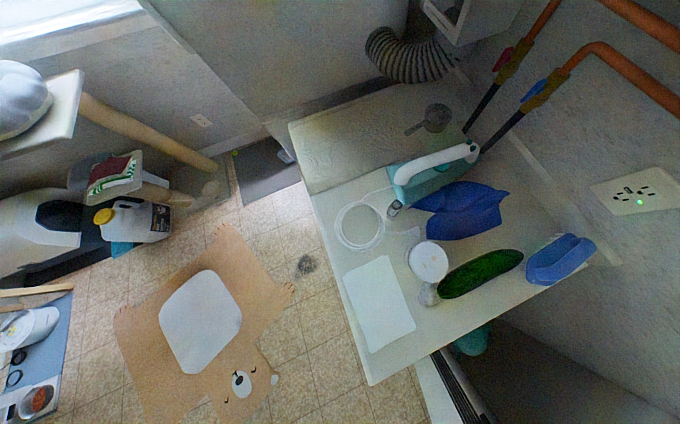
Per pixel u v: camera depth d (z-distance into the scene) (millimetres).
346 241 502
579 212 457
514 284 458
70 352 1169
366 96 687
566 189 469
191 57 1021
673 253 340
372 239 506
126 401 1077
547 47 396
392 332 428
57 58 837
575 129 405
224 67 518
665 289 368
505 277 464
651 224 352
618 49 309
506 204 529
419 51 539
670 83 276
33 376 1130
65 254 1279
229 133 1531
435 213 526
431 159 429
